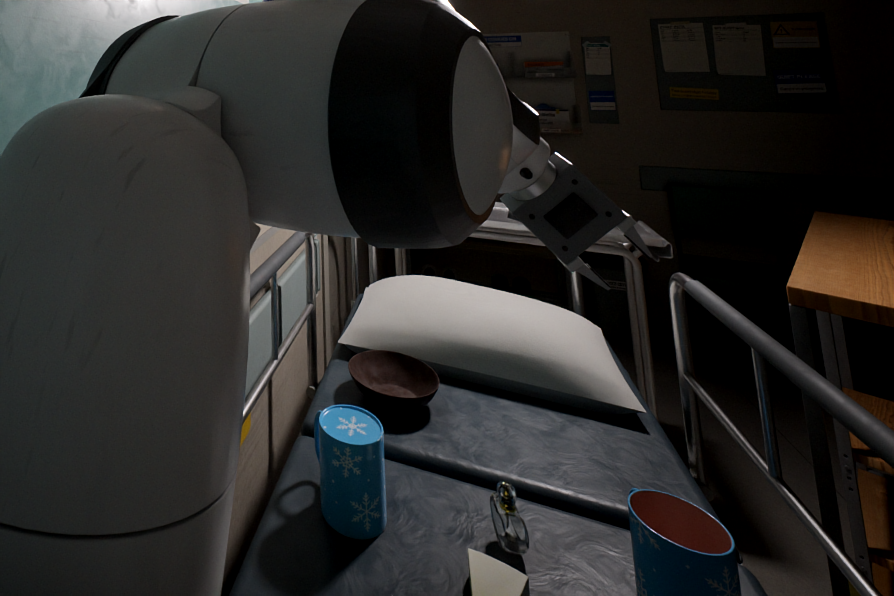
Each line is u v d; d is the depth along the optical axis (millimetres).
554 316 1180
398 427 963
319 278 1710
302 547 711
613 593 649
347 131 179
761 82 2896
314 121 189
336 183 183
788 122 2834
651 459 884
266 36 217
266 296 1264
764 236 2709
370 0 212
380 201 177
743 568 686
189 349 142
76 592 117
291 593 646
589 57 3242
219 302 153
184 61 236
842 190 2700
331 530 738
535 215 603
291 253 1148
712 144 2951
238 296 162
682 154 3000
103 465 125
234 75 214
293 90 196
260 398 1226
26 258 142
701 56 3019
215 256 156
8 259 144
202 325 146
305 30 210
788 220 2780
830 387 617
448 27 191
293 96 195
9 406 127
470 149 175
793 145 2813
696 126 2991
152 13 802
